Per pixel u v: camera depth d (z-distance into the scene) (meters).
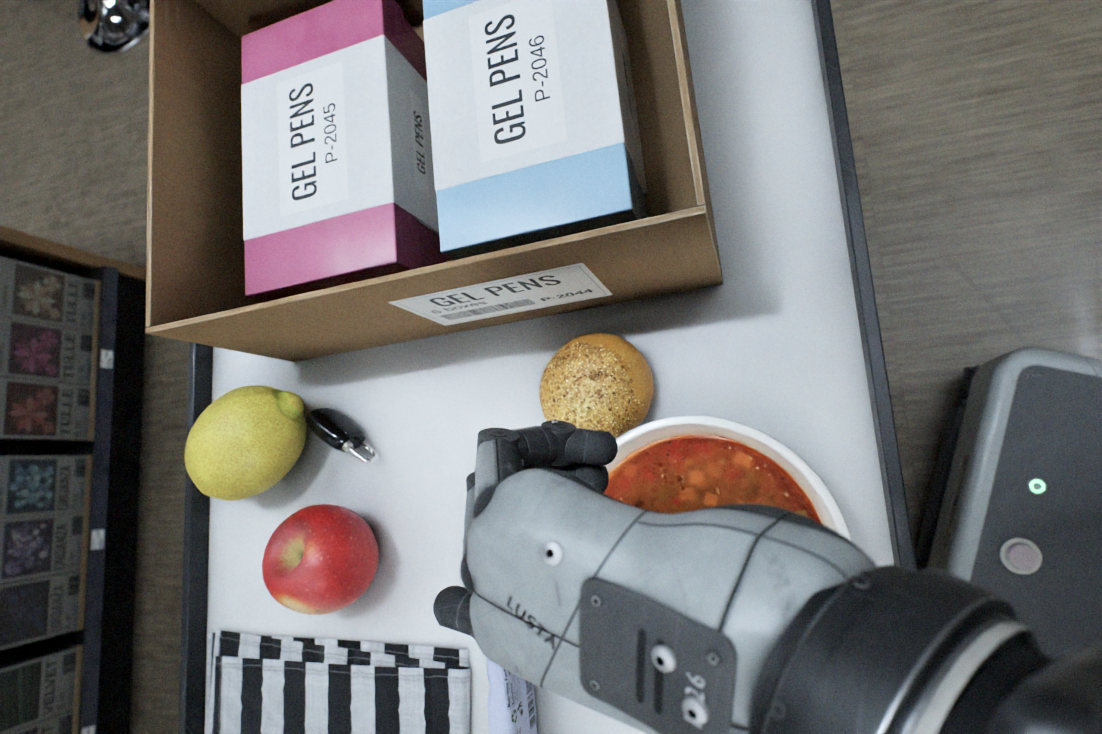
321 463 0.486
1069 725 0.087
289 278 0.417
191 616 0.488
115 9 1.985
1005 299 1.128
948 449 1.029
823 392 0.376
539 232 0.366
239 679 0.479
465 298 0.376
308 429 0.494
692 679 0.137
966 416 0.974
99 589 1.560
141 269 1.809
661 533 0.152
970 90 1.191
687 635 0.137
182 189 0.424
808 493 0.320
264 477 0.446
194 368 0.517
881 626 0.113
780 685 0.119
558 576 0.160
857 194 0.368
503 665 0.182
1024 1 1.181
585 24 0.370
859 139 1.245
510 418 0.440
